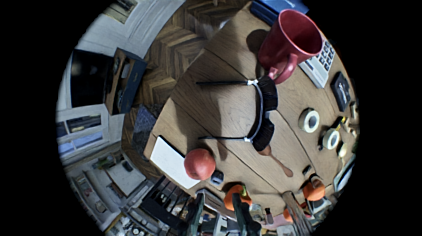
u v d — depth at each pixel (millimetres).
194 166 161
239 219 72
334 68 79
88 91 466
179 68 916
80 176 619
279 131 170
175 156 248
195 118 212
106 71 540
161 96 1068
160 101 1091
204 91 191
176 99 212
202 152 185
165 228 1058
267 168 199
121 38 524
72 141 491
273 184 206
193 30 750
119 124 1415
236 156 213
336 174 122
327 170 139
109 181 1217
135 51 815
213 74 176
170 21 756
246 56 149
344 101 77
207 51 165
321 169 148
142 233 746
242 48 146
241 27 131
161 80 1010
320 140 136
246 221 63
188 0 603
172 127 237
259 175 214
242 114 183
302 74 123
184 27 756
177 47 850
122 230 548
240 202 97
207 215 871
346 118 83
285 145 172
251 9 100
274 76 145
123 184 1249
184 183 277
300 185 181
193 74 186
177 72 935
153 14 562
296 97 141
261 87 146
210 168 168
